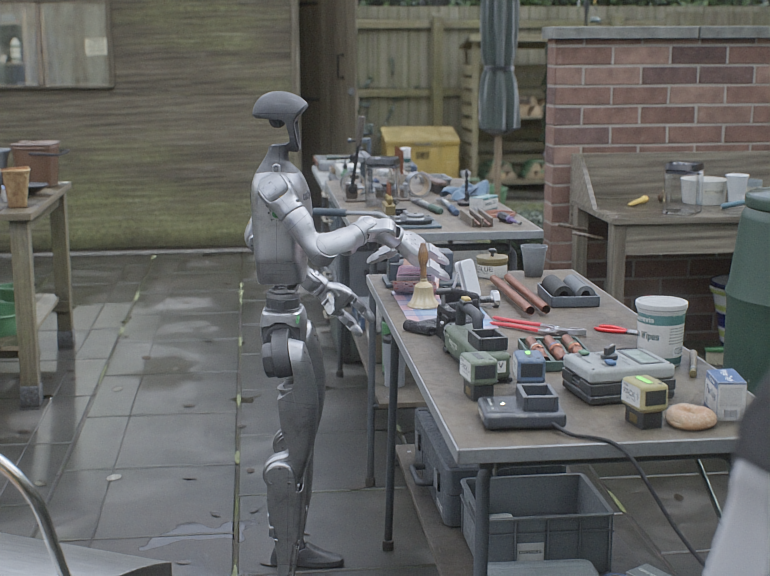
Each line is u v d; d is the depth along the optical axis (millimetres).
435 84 12002
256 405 4856
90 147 8278
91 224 8387
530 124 12158
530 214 5909
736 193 4282
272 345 2989
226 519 3696
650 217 4043
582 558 2609
